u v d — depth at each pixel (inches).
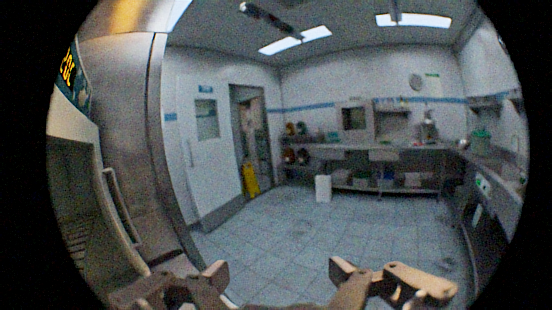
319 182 96.40
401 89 81.89
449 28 30.25
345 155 93.79
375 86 92.06
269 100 123.49
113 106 9.94
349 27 65.38
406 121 84.68
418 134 81.00
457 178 63.44
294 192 116.96
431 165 77.64
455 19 19.69
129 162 12.46
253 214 89.62
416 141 81.76
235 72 94.97
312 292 34.77
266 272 45.44
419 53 65.94
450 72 54.71
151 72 13.87
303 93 124.10
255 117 231.07
